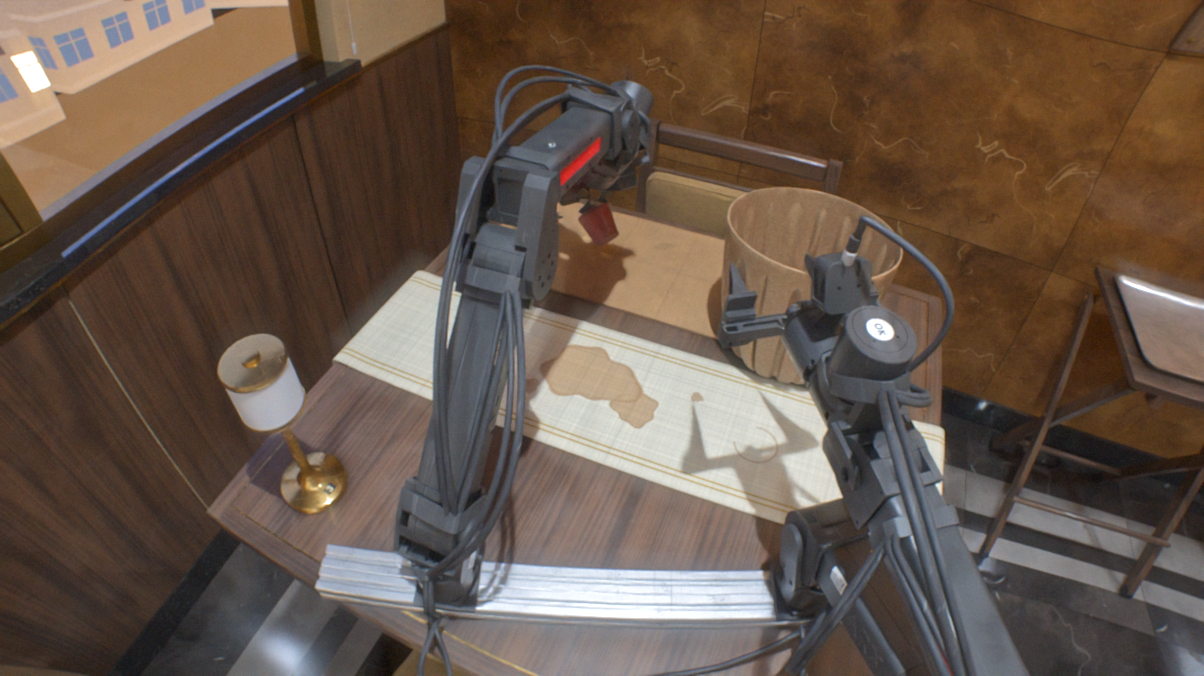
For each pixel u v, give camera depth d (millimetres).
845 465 483
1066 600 1341
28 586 886
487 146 1945
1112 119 1117
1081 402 1200
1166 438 1515
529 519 763
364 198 1622
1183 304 1125
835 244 957
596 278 1098
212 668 1211
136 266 1003
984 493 1614
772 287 793
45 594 918
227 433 1358
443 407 515
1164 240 1209
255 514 744
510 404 514
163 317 1100
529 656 635
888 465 460
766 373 903
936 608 281
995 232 1429
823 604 618
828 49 1345
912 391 497
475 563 669
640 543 741
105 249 924
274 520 740
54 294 841
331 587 650
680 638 652
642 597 660
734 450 842
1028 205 1342
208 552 1355
